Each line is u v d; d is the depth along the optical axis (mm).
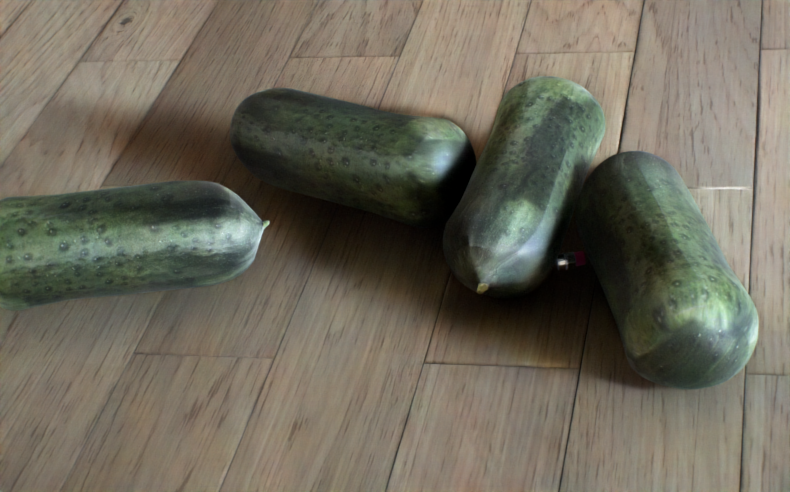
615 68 879
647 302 630
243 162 807
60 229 729
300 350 709
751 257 719
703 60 872
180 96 923
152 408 689
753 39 884
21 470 668
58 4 1054
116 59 975
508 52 911
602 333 689
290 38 965
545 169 715
